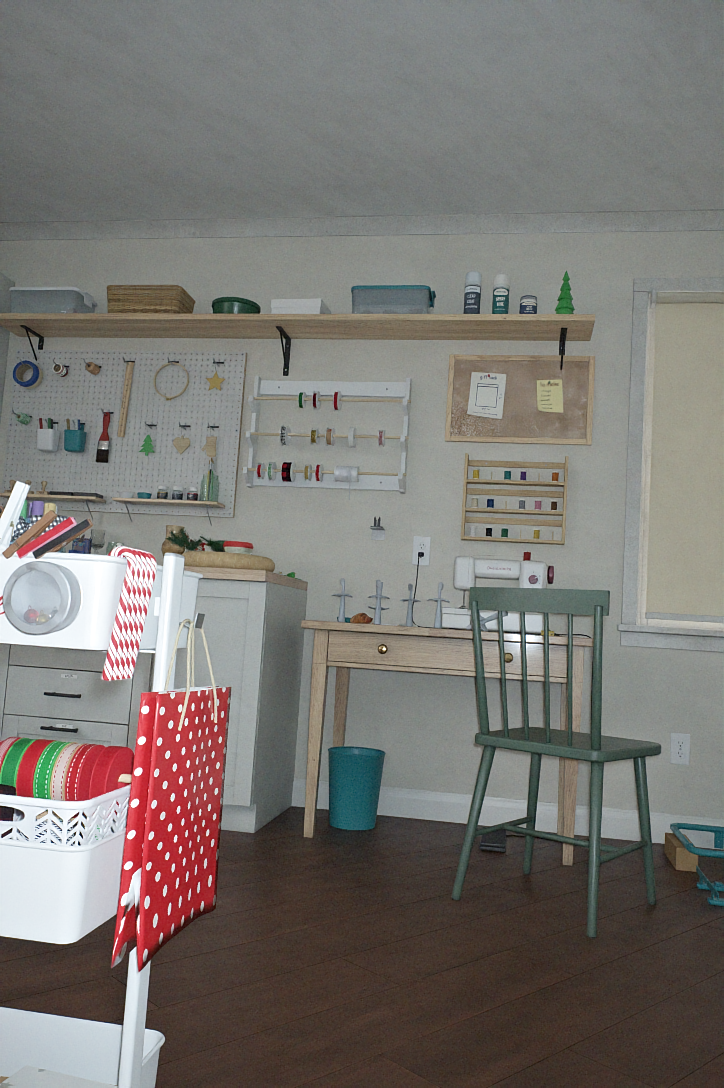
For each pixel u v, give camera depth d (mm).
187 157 3364
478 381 3630
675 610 3395
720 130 2967
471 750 3497
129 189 3648
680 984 1942
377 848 2975
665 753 3375
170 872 981
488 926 2248
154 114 3089
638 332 3542
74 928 883
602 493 3516
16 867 889
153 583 977
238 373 3801
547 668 2390
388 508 3656
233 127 3139
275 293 3839
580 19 2482
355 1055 1524
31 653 3213
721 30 2489
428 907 2372
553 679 2981
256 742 3059
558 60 2663
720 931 2328
